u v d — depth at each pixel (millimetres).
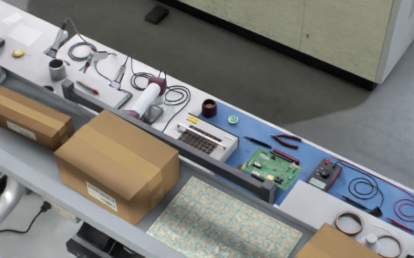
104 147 1890
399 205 2783
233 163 2928
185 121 3000
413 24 4376
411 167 4059
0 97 2092
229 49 4730
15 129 2063
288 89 4479
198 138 2935
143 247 1462
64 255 2644
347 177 2876
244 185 2084
